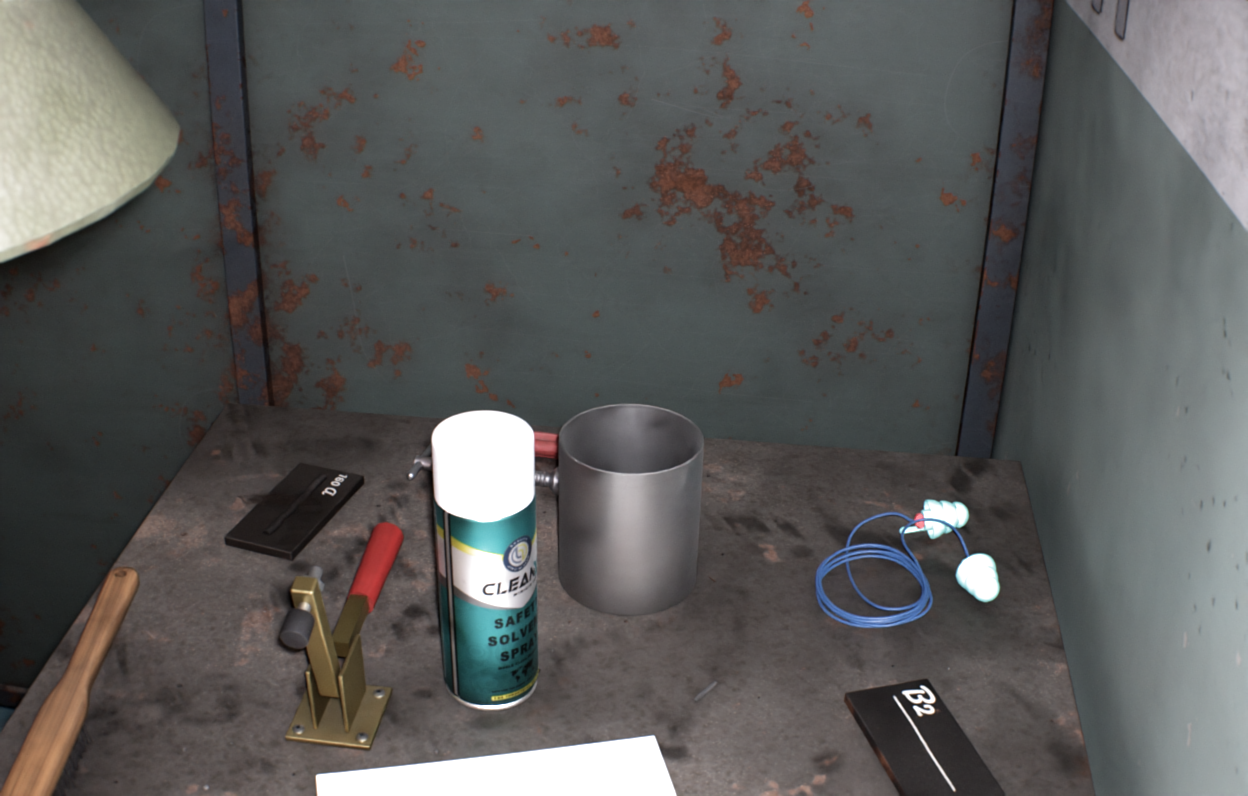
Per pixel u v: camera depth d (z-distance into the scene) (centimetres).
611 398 151.1
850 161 136.0
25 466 163.5
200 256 147.7
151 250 147.9
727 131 135.8
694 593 103.7
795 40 130.8
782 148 136.1
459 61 135.0
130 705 90.2
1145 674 84.3
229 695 91.8
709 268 142.9
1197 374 78.6
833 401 148.6
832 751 89.1
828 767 87.8
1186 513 78.9
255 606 100.5
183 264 148.4
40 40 48.9
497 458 82.8
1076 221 113.7
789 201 138.6
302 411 125.8
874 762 88.2
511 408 152.8
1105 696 93.5
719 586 104.6
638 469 106.5
